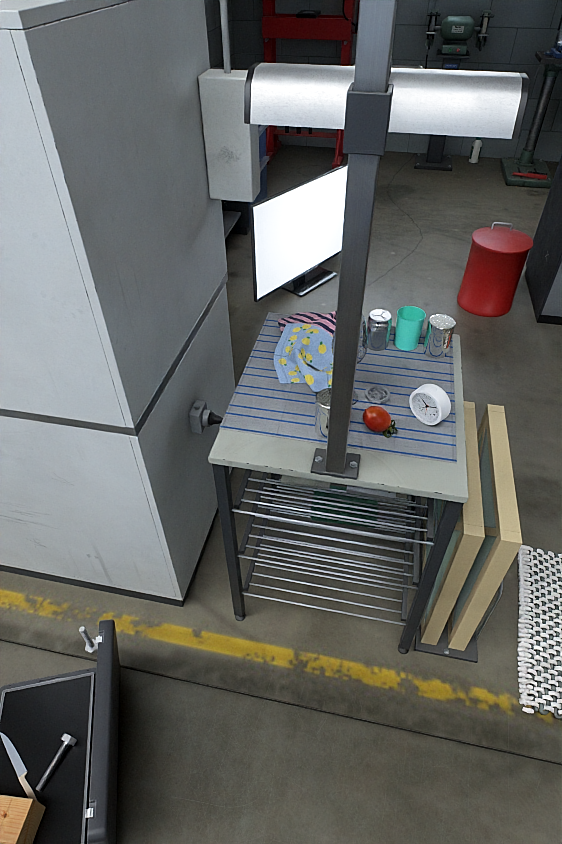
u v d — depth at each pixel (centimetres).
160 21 101.2
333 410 100.4
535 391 256.0
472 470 139.7
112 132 90.1
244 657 164.2
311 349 140.5
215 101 124.1
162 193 112.5
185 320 136.1
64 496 140.1
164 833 132.6
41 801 133.4
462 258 356.0
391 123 88.7
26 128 75.1
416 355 143.6
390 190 444.9
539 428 237.5
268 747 146.4
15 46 68.2
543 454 226.0
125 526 144.1
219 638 168.5
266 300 317.3
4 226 87.0
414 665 162.3
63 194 80.9
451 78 85.9
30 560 170.8
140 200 103.3
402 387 133.9
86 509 142.3
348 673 160.6
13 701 150.5
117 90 89.8
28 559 170.6
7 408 119.5
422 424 124.1
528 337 288.9
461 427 123.5
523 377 263.8
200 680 159.2
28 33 67.6
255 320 301.6
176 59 110.2
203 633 169.7
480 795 138.3
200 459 165.6
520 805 136.7
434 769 142.5
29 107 73.1
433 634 161.1
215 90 122.5
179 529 154.9
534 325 297.4
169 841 131.5
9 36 67.5
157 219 111.9
